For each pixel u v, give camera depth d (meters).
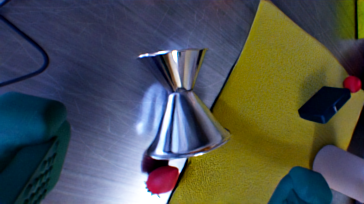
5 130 0.051
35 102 0.057
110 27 0.151
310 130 0.288
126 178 0.175
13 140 0.052
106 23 0.150
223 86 0.208
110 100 0.159
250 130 0.233
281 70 0.242
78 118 0.151
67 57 0.142
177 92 0.149
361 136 0.371
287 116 0.259
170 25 0.173
